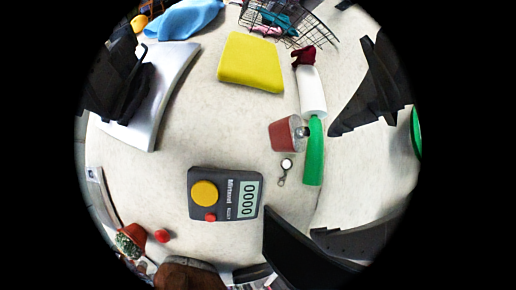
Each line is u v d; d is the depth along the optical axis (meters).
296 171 0.147
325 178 0.166
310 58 0.103
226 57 0.101
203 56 0.111
